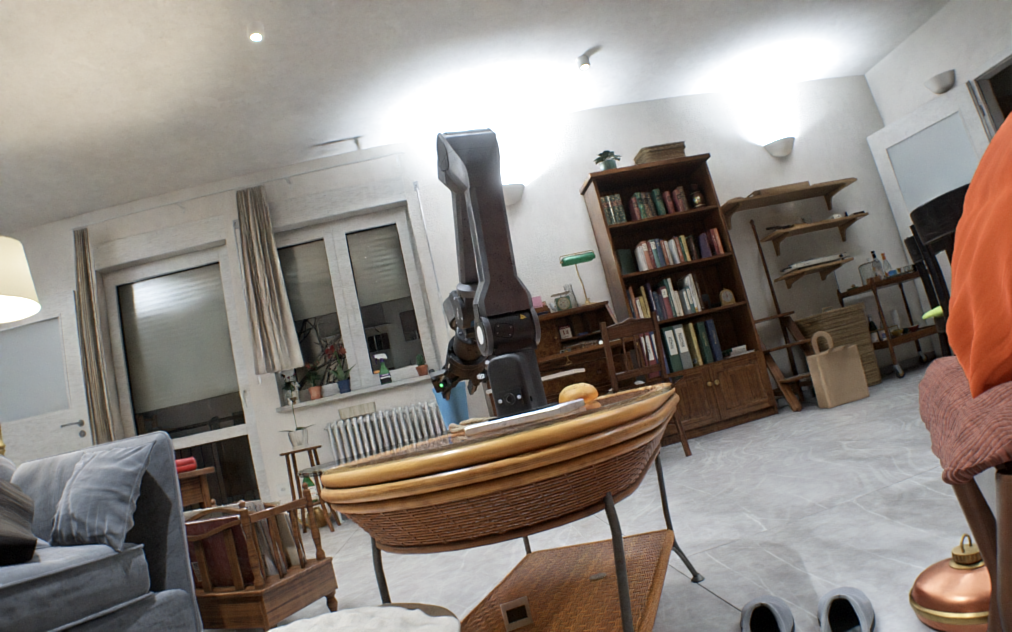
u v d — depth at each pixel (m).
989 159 0.543
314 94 3.707
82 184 3.916
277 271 4.242
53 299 4.060
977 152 4.132
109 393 4.156
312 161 4.580
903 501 1.552
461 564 2.193
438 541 0.807
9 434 3.872
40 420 3.915
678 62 4.384
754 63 4.629
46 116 3.062
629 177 4.531
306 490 1.867
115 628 1.167
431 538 0.809
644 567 1.202
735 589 1.313
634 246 4.672
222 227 4.436
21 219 4.101
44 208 4.061
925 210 1.400
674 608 1.302
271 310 4.155
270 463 4.197
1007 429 0.345
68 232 4.305
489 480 0.750
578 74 4.267
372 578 2.255
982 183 0.533
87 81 2.905
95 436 3.892
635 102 4.922
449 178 0.923
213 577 1.677
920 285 4.809
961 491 0.761
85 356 3.992
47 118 3.082
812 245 4.873
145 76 3.032
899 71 4.800
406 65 3.657
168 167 4.069
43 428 3.908
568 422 0.779
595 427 0.788
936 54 4.359
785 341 4.635
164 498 1.414
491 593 1.264
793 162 4.983
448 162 0.885
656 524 2.102
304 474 3.841
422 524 0.790
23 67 2.623
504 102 4.444
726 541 1.689
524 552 2.165
